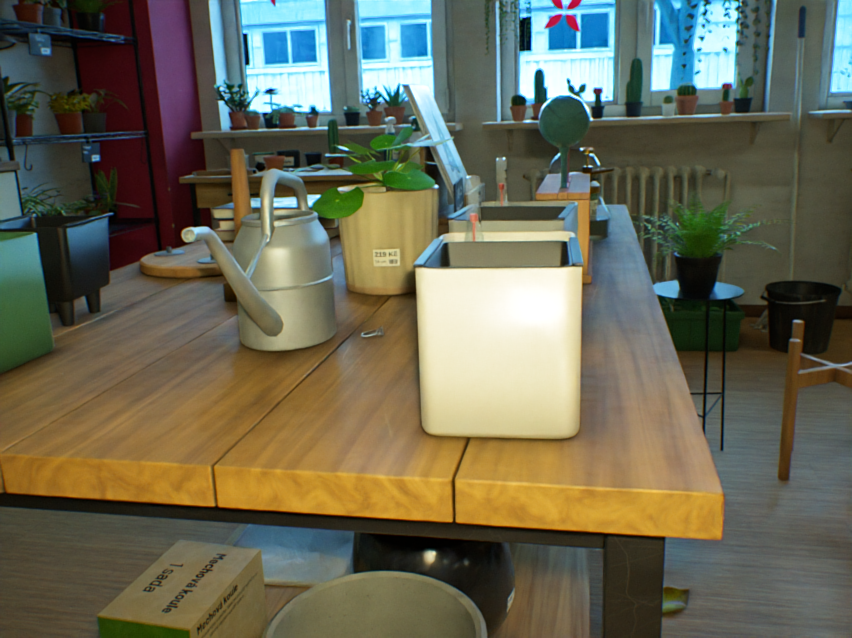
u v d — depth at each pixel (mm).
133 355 820
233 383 721
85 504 637
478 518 522
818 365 2173
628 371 715
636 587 556
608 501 501
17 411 671
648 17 3651
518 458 545
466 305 553
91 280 969
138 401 683
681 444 558
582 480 510
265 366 767
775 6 3441
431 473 528
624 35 3707
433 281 552
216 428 617
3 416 660
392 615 1011
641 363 735
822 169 3562
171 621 1045
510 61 3835
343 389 696
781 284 3366
